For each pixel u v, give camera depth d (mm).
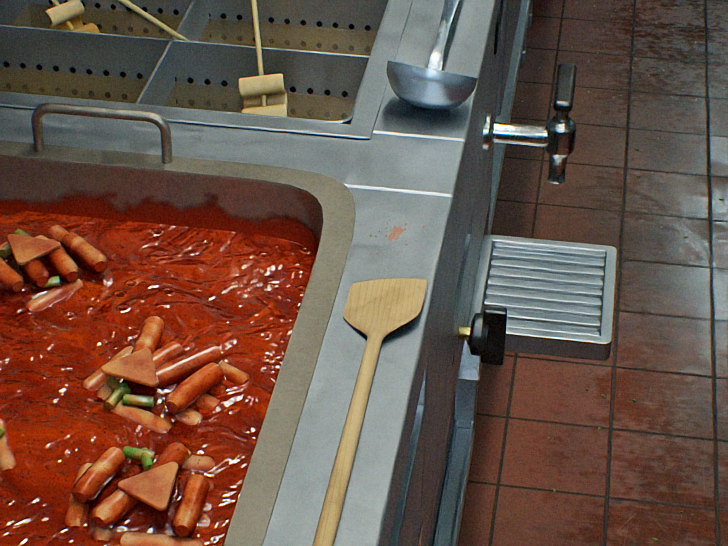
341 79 1617
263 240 1419
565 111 1762
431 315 1281
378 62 1575
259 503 1075
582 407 2524
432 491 1548
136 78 1650
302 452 1121
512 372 2592
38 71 1663
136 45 1630
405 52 1599
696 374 2595
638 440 2463
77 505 1141
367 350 1196
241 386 1257
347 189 1389
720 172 3092
